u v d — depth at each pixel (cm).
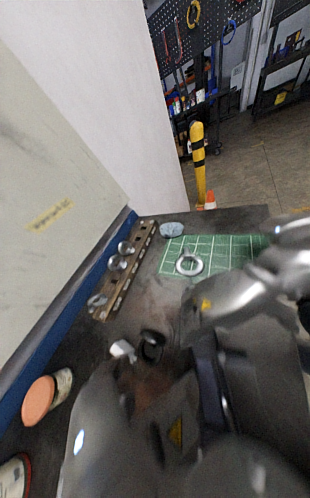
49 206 27.6
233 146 252.3
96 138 40.2
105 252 46.7
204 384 16.1
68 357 32.1
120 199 46.8
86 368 29.0
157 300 32.8
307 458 14.4
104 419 8.5
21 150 23.0
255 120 282.5
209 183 199.8
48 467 21.5
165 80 687.2
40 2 26.1
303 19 250.0
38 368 31.4
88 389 11.2
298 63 294.2
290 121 228.5
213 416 14.4
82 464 6.6
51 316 33.8
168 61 172.6
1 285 22.5
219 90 187.9
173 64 174.0
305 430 15.5
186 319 15.8
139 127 58.7
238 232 36.5
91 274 42.3
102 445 7.2
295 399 17.0
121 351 25.7
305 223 15.0
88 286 41.7
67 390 26.3
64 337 36.2
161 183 85.4
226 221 40.7
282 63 211.6
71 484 6.2
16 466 21.9
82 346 32.6
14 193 22.8
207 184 200.1
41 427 25.3
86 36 34.6
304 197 121.3
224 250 34.2
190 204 183.5
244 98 356.3
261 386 18.6
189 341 14.9
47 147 26.3
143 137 62.3
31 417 22.5
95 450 7.0
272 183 148.6
